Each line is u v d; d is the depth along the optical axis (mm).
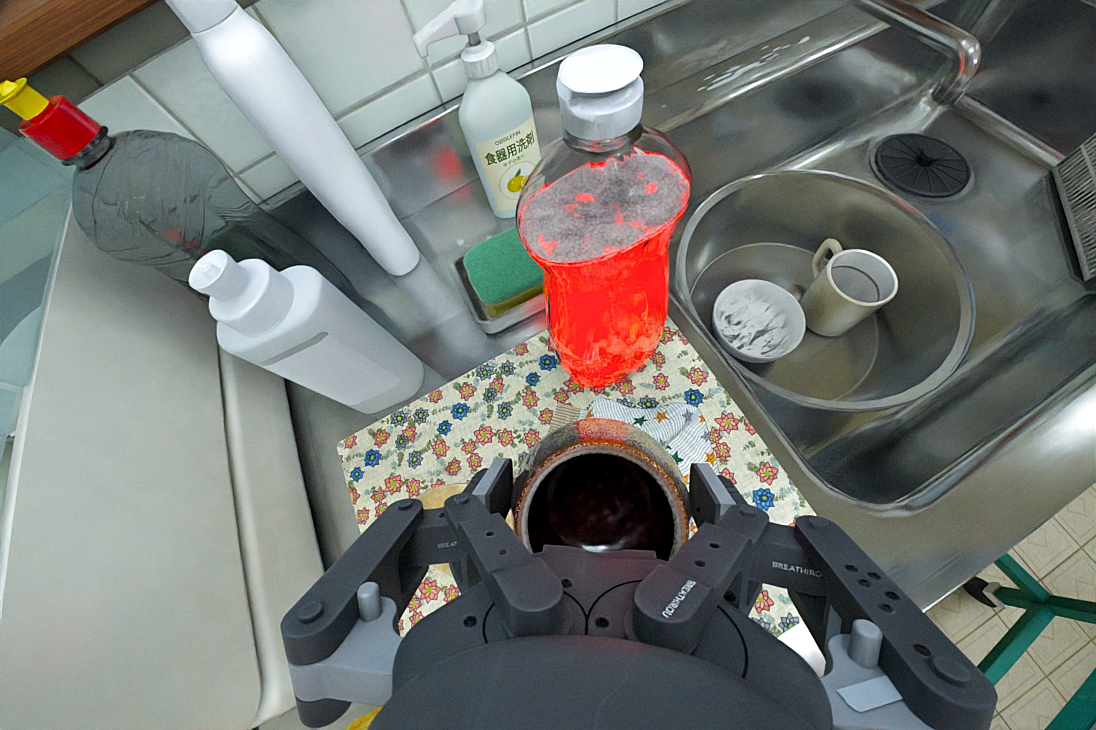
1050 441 254
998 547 237
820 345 499
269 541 263
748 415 305
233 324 208
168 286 288
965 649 787
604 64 126
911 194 570
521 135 347
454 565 123
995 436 269
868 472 370
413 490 327
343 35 300
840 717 59
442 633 75
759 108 491
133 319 244
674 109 458
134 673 153
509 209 417
